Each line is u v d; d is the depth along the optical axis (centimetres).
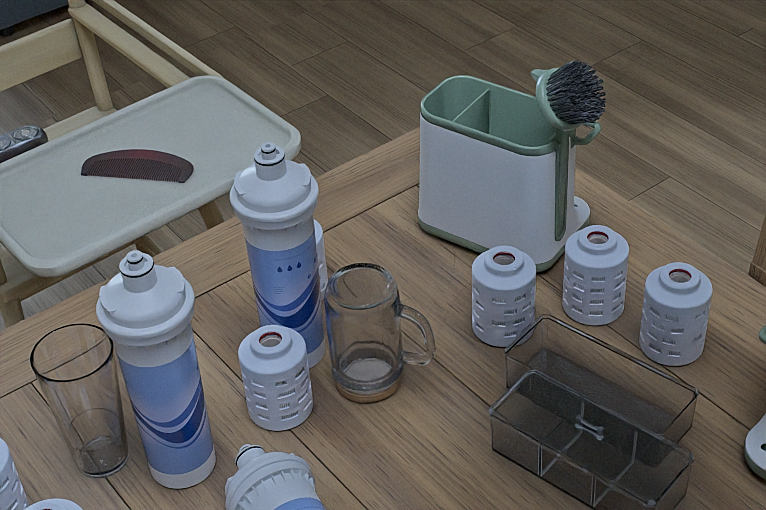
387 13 346.9
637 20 337.5
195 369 120.0
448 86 149.8
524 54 327.4
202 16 350.7
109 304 113.1
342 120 308.7
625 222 155.9
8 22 340.1
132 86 325.1
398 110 310.8
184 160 165.9
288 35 340.6
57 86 326.9
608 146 295.1
